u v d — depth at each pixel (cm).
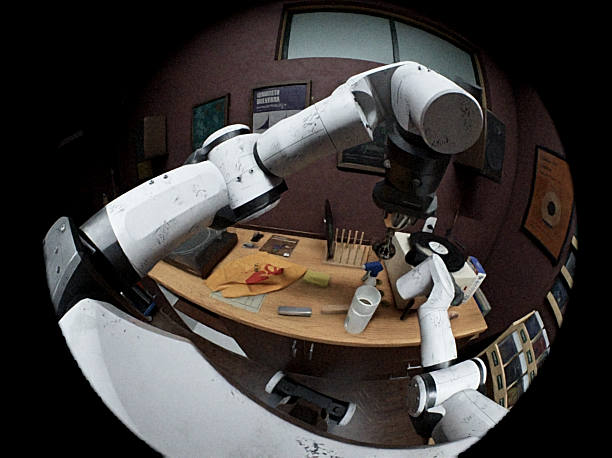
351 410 56.8
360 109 14.5
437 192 75.4
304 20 42.0
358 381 87.7
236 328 62.7
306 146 16.3
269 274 72.1
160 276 61.6
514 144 37.2
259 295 63.0
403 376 74.6
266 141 17.4
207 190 16.2
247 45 48.9
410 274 33.0
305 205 95.4
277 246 94.1
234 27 37.9
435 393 9.8
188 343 5.4
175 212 12.7
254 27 39.9
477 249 83.6
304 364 72.3
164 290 78.3
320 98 65.3
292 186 91.2
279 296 63.7
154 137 72.1
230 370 88.3
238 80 62.9
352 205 90.2
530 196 33.7
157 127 70.8
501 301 55.5
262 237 102.9
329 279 73.9
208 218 17.4
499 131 29.4
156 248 11.2
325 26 44.3
